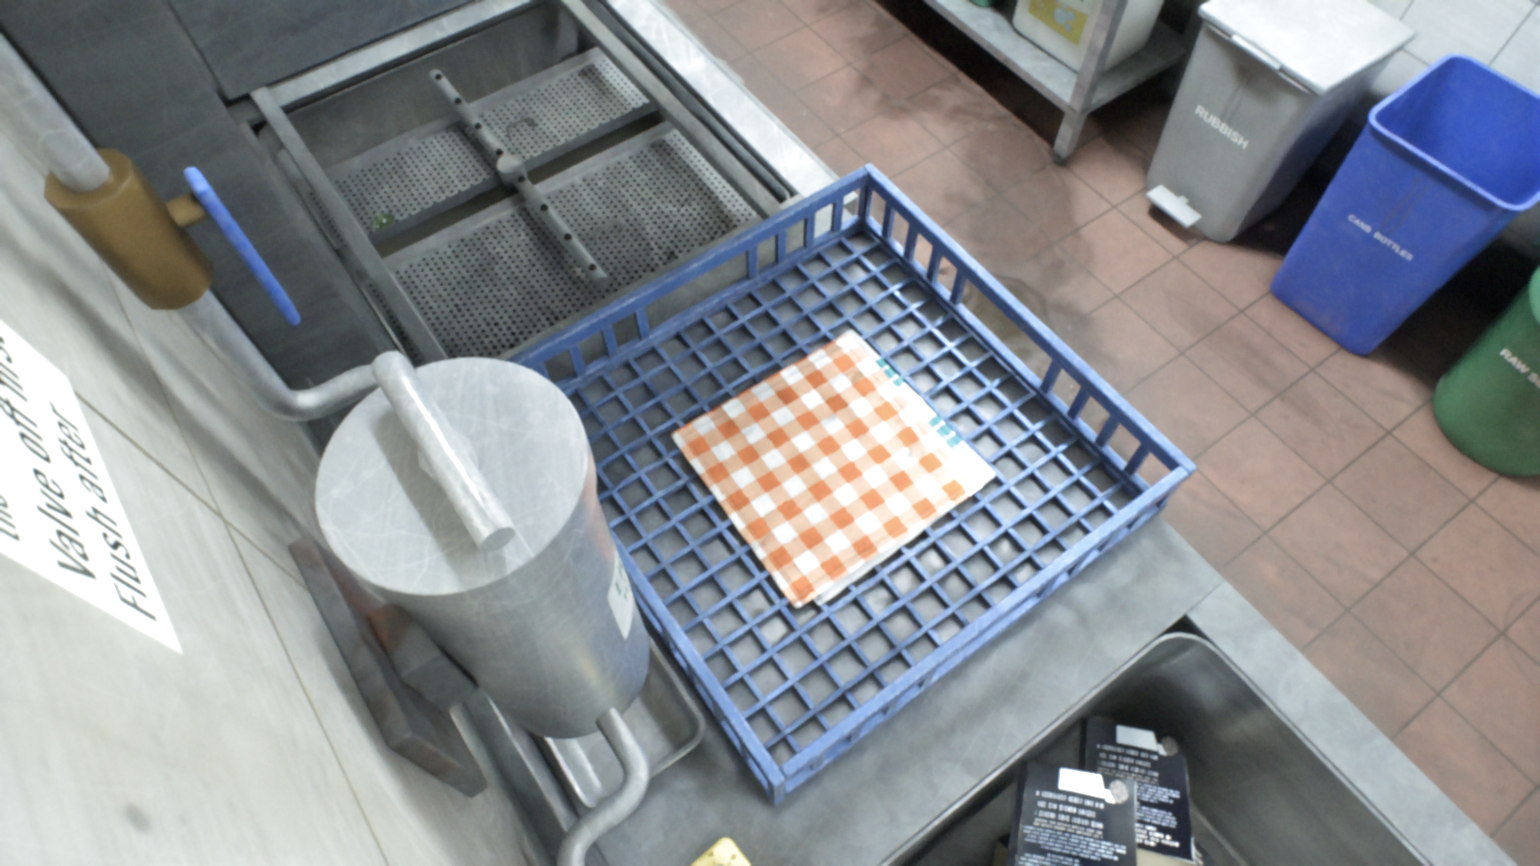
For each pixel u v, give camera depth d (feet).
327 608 1.453
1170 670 3.239
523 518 1.251
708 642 3.010
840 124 8.159
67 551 0.731
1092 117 8.191
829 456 3.291
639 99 4.637
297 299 2.691
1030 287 7.263
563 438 1.311
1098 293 7.232
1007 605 2.731
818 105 8.278
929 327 3.575
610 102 4.629
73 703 0.611
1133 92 8.346
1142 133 8.091
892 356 3.557
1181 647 3.086
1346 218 6.329
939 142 8.046
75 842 0.525
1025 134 8.090
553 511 1.255
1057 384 6.819
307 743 1.017
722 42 8.699
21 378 0.853
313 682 1.183
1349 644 5.857
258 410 2.066
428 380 1.360
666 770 2.815
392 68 4.676
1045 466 3.322
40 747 0.547
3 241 1.051
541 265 4.116
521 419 1.327
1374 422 6.652
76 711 0.608
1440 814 2.747
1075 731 3.735
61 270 1.210
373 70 4.490
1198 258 7.400
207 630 0.930
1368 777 2.798
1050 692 2.927
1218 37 6.437
